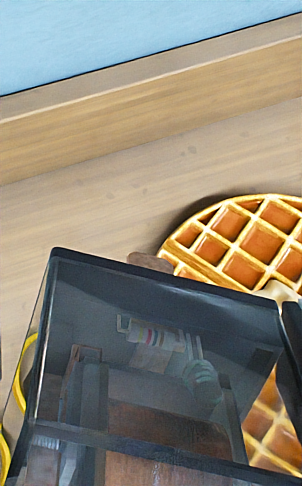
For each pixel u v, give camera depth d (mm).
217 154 472
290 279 421
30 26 354
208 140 476
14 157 430
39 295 77
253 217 433
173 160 470
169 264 89
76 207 454
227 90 445
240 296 78
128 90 404
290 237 427
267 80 451
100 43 387
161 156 471
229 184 462
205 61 408
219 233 434
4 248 441
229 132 479
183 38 411
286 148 474
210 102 452
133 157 470
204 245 431
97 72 404
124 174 465
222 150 473
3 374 407
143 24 385
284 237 427
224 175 465
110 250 441
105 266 76
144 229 447
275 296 400
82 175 464
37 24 355
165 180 463
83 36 376
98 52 394
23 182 461
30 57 377
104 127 434
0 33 351
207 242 431
